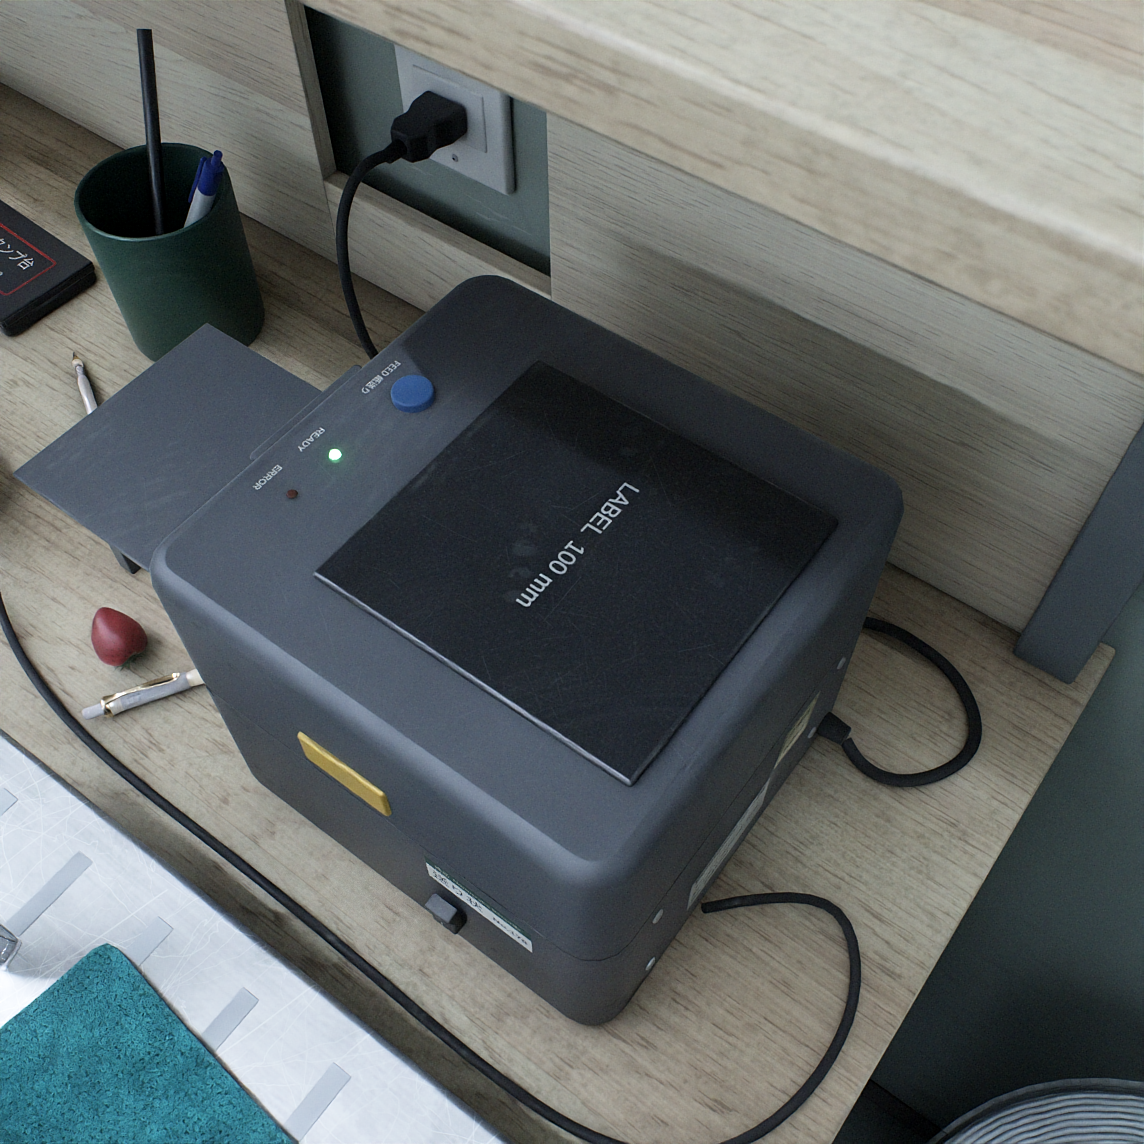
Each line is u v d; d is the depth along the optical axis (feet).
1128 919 2.468
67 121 2.686
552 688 1.235
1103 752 2.147
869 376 1.718
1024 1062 3.264
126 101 2.470
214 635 1.317
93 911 1.421
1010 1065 3.335
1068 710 1.832
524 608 1.291
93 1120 1.278
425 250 2.180
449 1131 1.282
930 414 1.696
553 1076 1.544
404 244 2.208
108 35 2.338
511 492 1.380
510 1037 1.572
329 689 1.250
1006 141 0.516
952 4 0.576
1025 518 1.722
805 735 1.666
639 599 1.295
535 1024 1.581
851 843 1.716
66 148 2.632
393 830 1.433
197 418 1.911
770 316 1.758
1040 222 0.494
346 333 2.302
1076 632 1.760
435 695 1.243
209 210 2.086
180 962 1.386
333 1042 1.334
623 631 1.273
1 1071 1.305
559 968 1.396
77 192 2.062
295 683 1.264
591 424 1.436
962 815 1.738
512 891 1.287
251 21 2.032
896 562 1.967
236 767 1.793
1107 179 0.502
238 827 1.740
